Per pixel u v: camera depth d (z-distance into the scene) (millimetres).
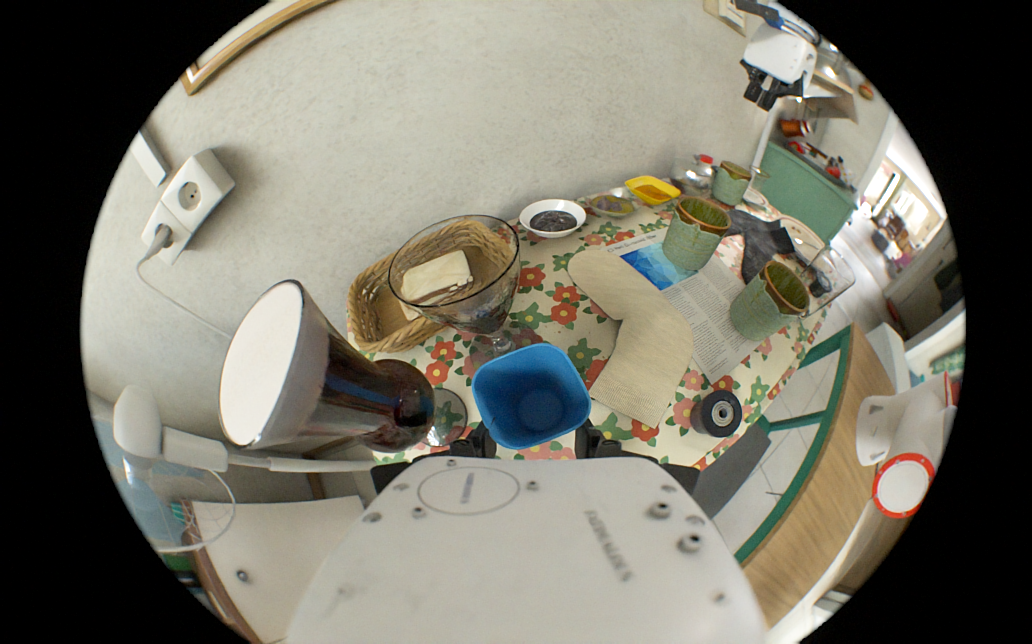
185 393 206
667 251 282
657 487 58
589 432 124
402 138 200
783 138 355
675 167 337
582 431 132
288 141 123
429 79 145
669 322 254
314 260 271
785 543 95
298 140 130
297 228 217
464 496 57
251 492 409
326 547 378
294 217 203
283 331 66
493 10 73
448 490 60
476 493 59
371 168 214
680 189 367
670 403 215
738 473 482
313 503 483
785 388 758
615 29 109
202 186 66
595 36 123
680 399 215
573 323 273
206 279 156
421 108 176
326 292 326
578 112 246
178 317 136
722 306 255
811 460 161
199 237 113
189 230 82
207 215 101
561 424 199
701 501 471
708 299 263
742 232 311
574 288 295
